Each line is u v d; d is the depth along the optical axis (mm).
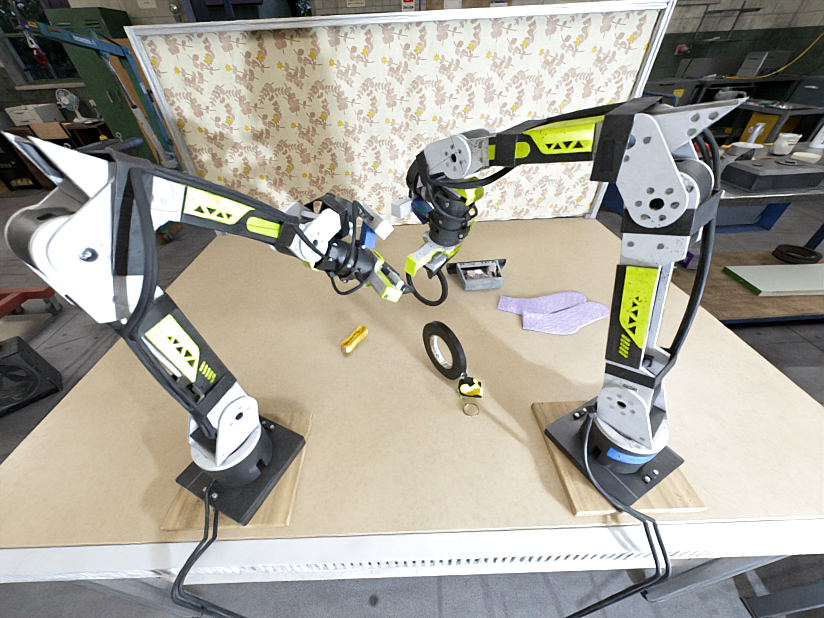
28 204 4012
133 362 720
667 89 3976
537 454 523
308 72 924
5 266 2766
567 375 644
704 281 352
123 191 244
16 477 527
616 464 460
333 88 948
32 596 1027
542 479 492
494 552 426
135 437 575
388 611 967
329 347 732
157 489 503
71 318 2156
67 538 456
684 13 3975
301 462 516
